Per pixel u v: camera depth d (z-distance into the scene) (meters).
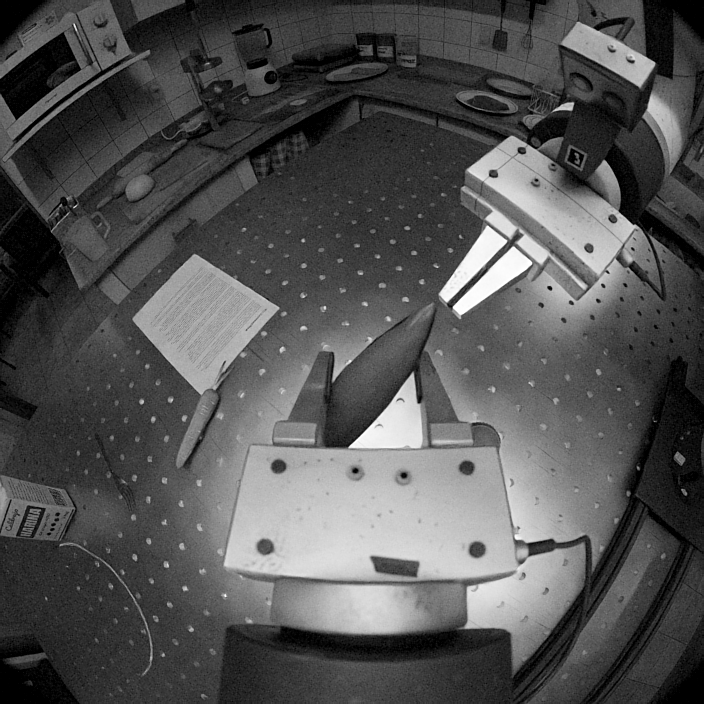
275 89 1.157
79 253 0.796
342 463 0.119
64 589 0.344
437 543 0.094
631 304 0.504
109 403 0.520
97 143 0.868
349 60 1.278
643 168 0.121
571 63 0.079
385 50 1.205
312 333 0.540
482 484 0.108
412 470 0.115
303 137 1.109
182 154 0.937
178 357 0.547
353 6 1.112
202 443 0.472
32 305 2.107
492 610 0.323
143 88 0.863
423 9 0.964
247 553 0.093
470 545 0.092
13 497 0.286
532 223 0.156
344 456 0.121
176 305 0.604
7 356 1.875
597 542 0.338
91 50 0.419
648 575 0.286
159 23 0.675
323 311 0.572
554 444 0.417
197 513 0.422
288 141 1.104
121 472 0.457
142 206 0.809
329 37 1.335
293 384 0.503
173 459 0.463
